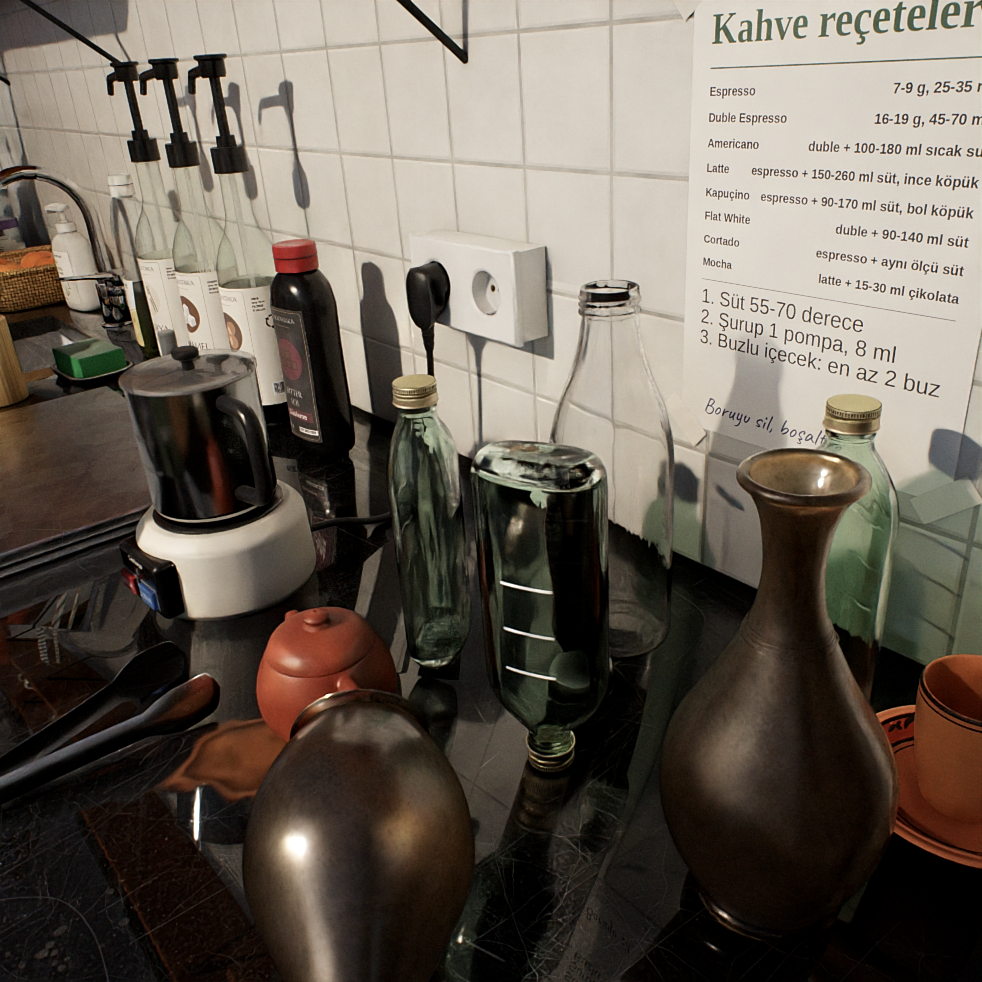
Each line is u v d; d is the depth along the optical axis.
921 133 0.499
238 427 0.682
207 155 1.232
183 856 0.505
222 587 0.701
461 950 0.441
